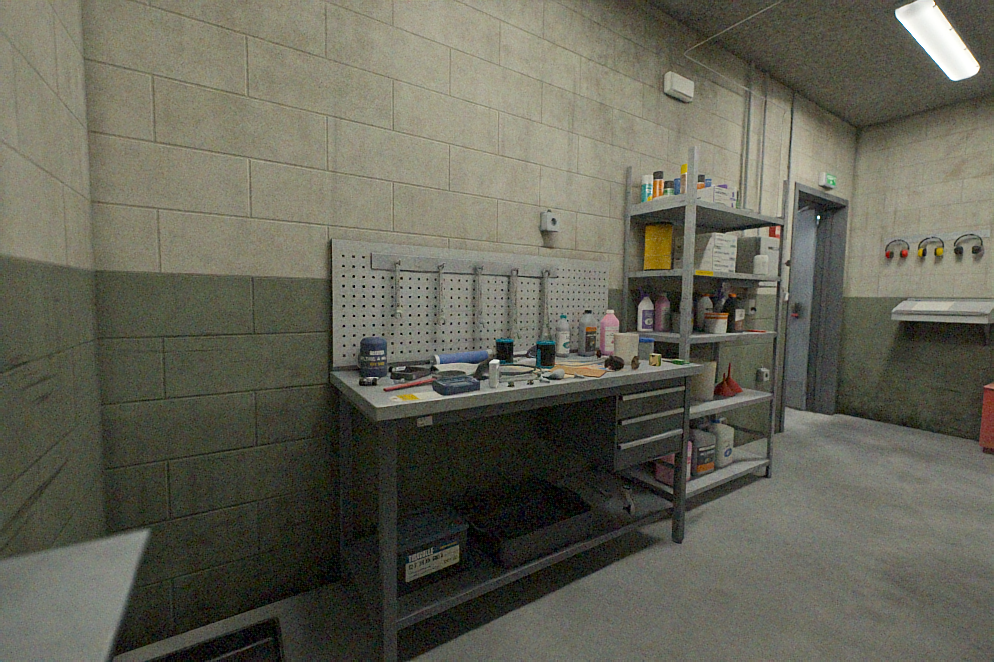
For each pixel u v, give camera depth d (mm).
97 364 1233
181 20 1300
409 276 1729
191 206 1344
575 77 2162
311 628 1435
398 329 1718
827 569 1794
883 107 3660
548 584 1673
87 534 1109
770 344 3468
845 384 4257
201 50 1331
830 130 3811
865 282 4104
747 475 2749
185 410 1370
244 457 1470
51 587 412
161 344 1326
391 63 1654
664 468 2322
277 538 1544
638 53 2401
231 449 1447
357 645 1368
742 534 2053
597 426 1760
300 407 1557
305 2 1479
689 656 1345
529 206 2059
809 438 3514
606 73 2277
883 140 3967
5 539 712
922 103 3576
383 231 1681
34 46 877
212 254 1382
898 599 1618
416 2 1692
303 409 1563
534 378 1491
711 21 2567
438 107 1772
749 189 3136
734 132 2979
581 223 2251
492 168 1933
